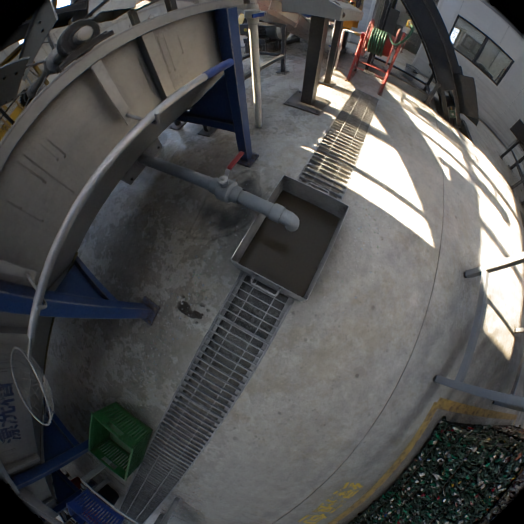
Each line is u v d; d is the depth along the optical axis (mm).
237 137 932
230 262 978
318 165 1218
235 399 816
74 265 678
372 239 998
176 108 618
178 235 1018
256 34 519
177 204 1065
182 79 433
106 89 229
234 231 1017
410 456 637
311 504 581
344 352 863
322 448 726
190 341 887
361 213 1036
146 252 999
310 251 962
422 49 1319
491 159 1304
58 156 242
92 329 888
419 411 737
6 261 179
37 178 211
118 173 627
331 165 1138
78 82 165
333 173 1202
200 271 969
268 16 760
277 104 1288
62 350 836
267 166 1116
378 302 917
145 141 654
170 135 1227
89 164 347
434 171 1141
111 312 607
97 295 633
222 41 391
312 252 960
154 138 805
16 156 125
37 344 350
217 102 754
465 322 855
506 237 1005
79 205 267
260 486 651
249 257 959
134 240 1019
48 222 293
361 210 1041
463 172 1168
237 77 561
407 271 952
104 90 246
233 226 1024
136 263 985
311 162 1153
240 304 1018
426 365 814
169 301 934
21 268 216
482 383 709
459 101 1089
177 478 660
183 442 745
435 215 1040
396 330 877
